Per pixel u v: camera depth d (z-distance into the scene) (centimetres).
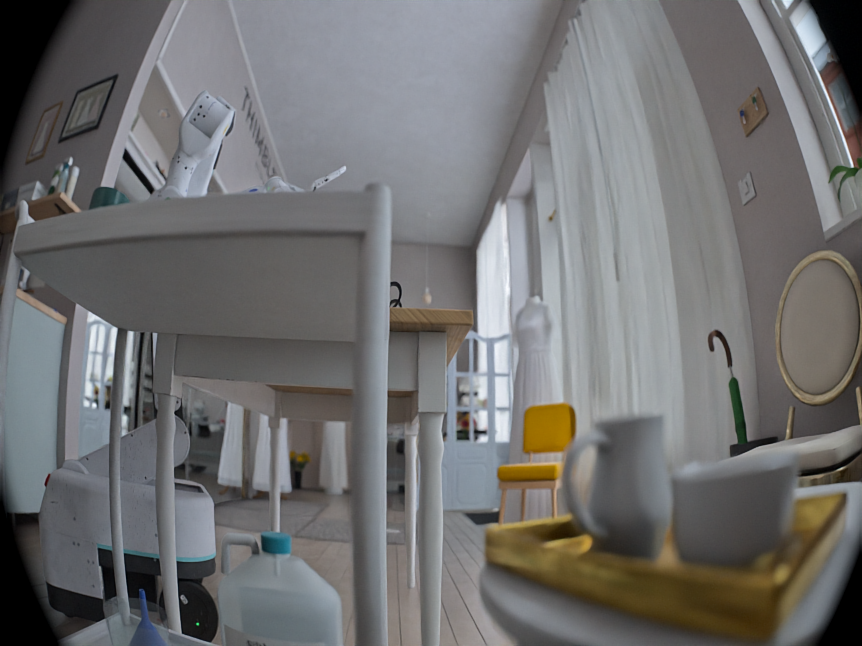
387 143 498.9
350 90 411.2
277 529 174.6
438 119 459.7
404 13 322.6
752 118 114.8
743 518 16.3
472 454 462.9
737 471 16.9
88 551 68.7
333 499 517.4
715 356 140.9
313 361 88.3
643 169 193.8
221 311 63.0
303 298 58.1
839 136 87.8
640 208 203.3
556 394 320.0
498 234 525.0
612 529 27.6
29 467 106.0
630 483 27.8
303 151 502.5
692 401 153.7
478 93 419.2
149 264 44.6
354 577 35.5
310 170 542.0
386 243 42.1
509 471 253.1
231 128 140.2
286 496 496.8
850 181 86.0
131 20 182.1
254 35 322.9
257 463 426.2
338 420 189.0
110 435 67.6
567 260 308.3
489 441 466.9
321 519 348.7
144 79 182.0
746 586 13.1
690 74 152.8
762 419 117.7
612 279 242.8
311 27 327.2
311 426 659.3
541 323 331.9
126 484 86.7
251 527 270.4
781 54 104.7
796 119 95.4
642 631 17.7
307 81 392.0
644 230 200.9
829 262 77.2
